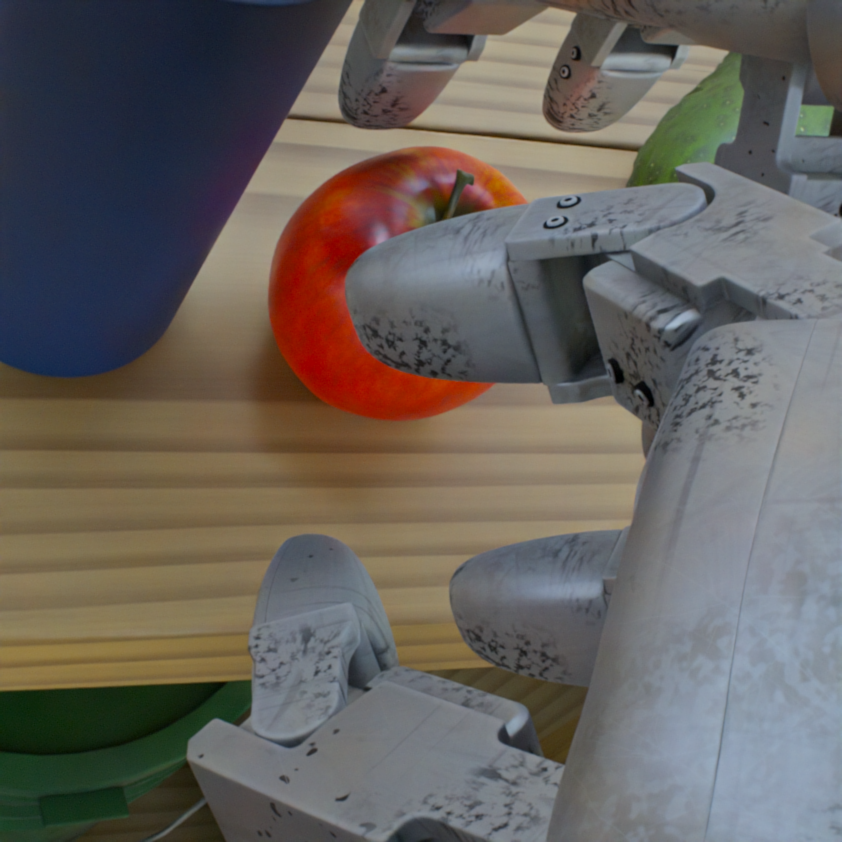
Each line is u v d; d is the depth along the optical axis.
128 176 0.339
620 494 0.463
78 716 0.839
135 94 0.318
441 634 0.430
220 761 0.202
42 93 0.328
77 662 0.399
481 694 0.203
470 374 0.251
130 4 0.299
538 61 0.526
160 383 0.421
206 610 0.399
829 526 0.160
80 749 0.832
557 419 0.466
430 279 0.245
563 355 0.244
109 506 0.401
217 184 0.353
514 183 0.498
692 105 0.498
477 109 0.506
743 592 0.159
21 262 0.370
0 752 0.811
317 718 0.203
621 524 0.458
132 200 0.347
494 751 0.189
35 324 0.388
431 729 0.196
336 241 0.397
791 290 0.200
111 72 0.314
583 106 0.425
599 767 0.158
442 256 0.245
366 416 0.426
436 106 0.500
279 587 0.234
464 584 0.281
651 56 0.416
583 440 0.466
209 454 0.418
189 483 0.412
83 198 0.347
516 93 0.516
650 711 0.158
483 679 0.868
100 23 0.306
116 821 1.188
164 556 0.401
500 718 0.198
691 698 0.156
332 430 0.435
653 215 0.230
